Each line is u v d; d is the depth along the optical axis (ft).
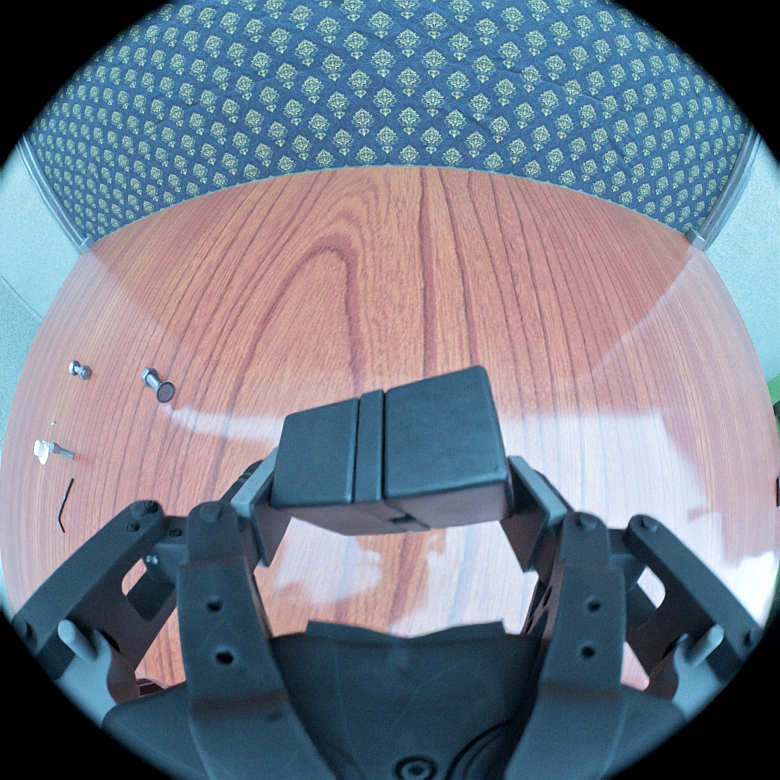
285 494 0.229
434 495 0.189
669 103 0.543
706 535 0.623
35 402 0.995
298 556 0.742
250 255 1.262
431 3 0.502
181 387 0.979
